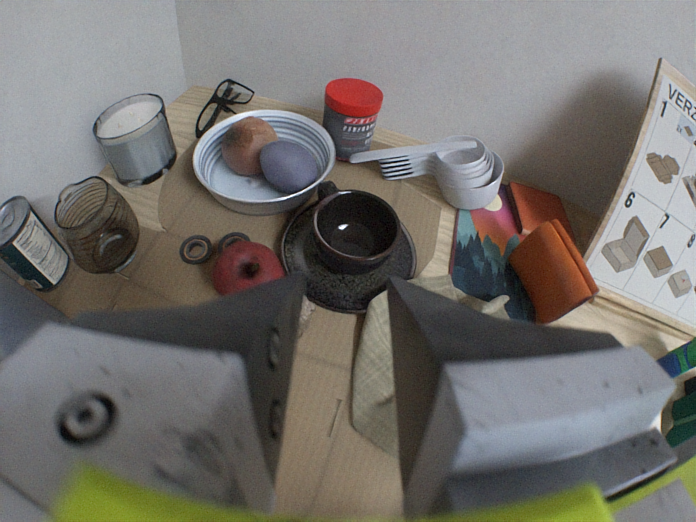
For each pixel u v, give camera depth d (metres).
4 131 0.214
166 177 0.395
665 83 0.242
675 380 0.330
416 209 0.423
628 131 0.363
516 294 0.373
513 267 0.387
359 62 0.438
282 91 0.513
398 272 0.357
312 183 0.382
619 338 0.361
